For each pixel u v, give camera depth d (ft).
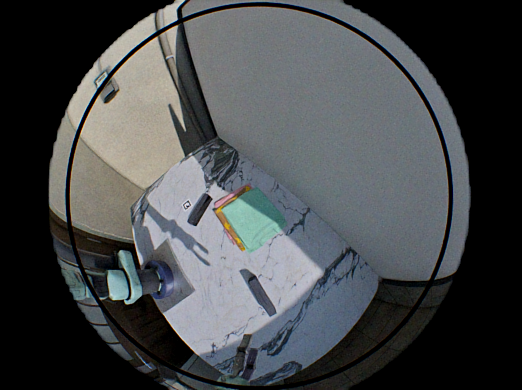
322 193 1.033
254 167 1.769
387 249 0.601
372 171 0.488
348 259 1.042
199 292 0.946
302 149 0.876
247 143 1.528
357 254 1.050
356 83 0.250
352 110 0.373
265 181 1.631
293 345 0.572
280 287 0.984
